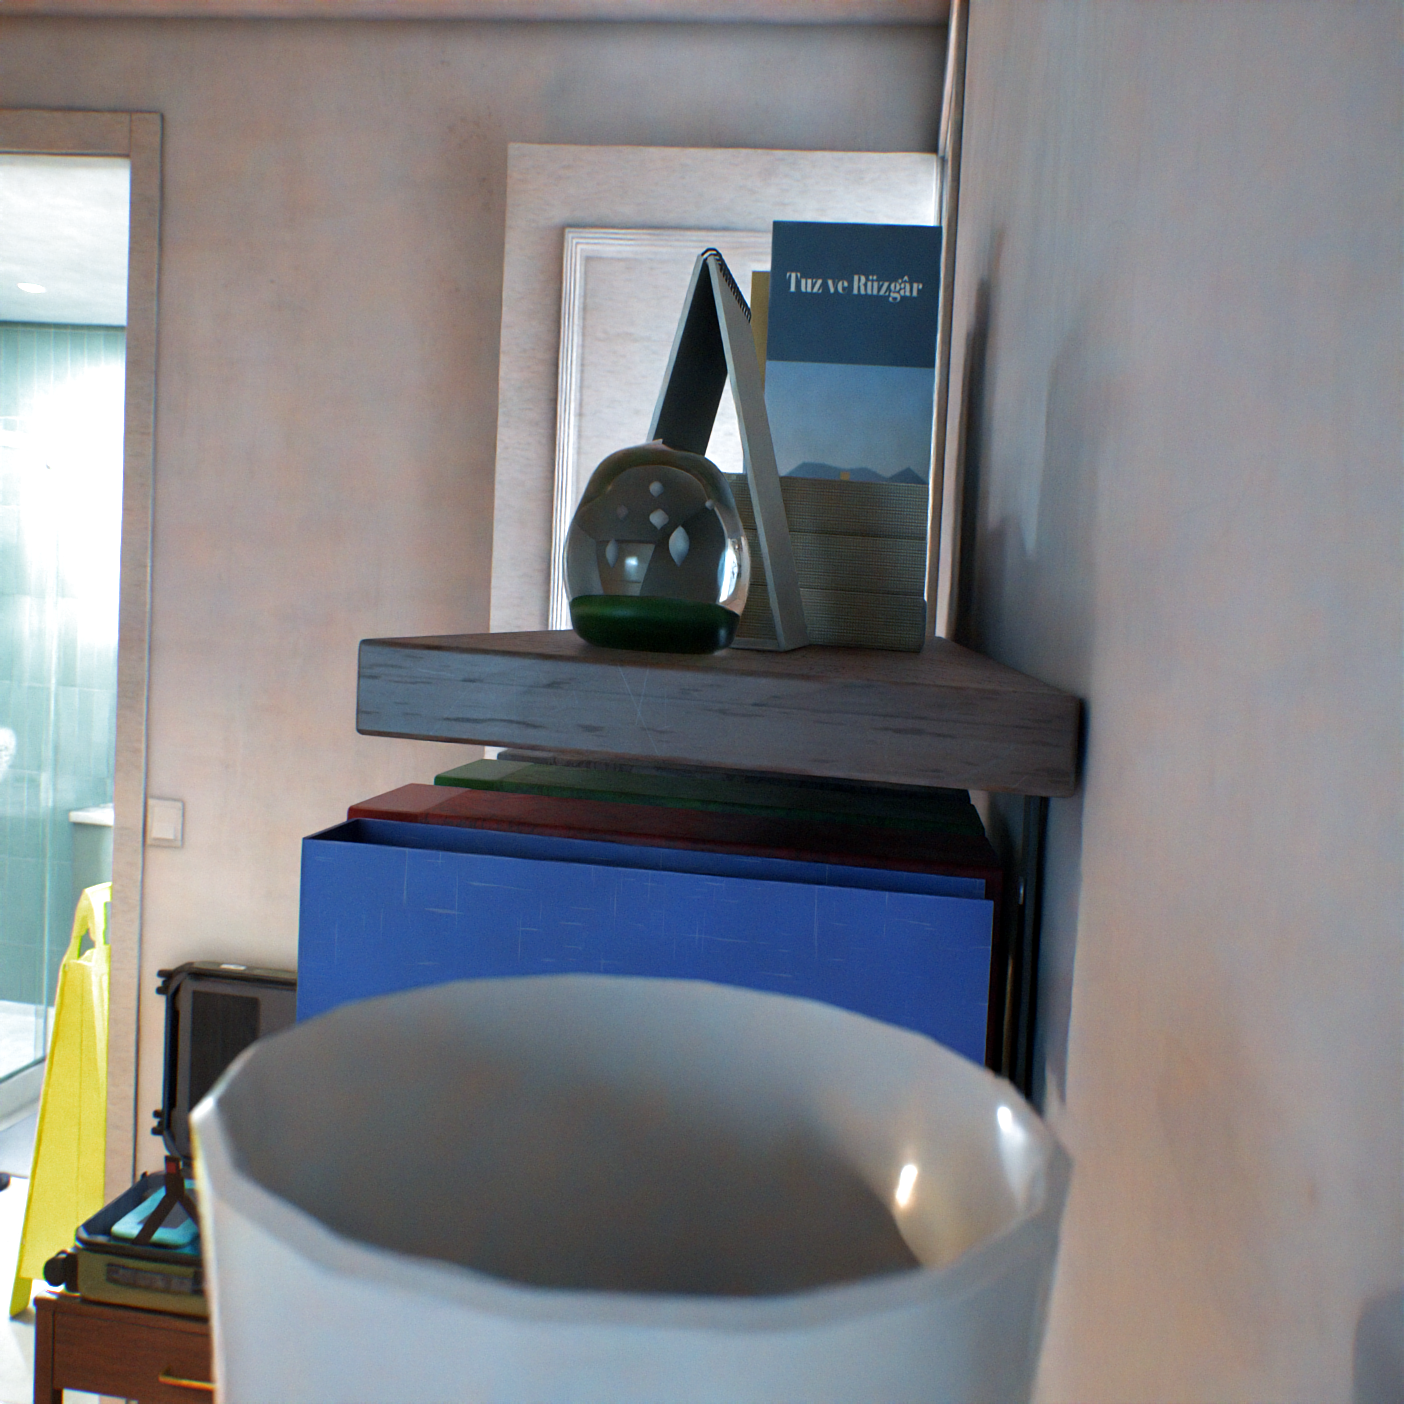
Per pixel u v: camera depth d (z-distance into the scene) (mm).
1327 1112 173
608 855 497
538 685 413
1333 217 190
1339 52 191
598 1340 94
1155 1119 275
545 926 456
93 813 5319
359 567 2928
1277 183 220
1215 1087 229
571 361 2703
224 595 2976
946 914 444
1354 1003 165
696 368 613
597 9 2745
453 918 459
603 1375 94
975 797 849
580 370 2710
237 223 2937
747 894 450
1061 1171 125
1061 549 478
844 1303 98
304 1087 146
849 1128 164
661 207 2676
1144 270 339
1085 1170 358
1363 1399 156
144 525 2981
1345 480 179
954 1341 102
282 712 2967
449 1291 96
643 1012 174
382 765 2939
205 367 2961
